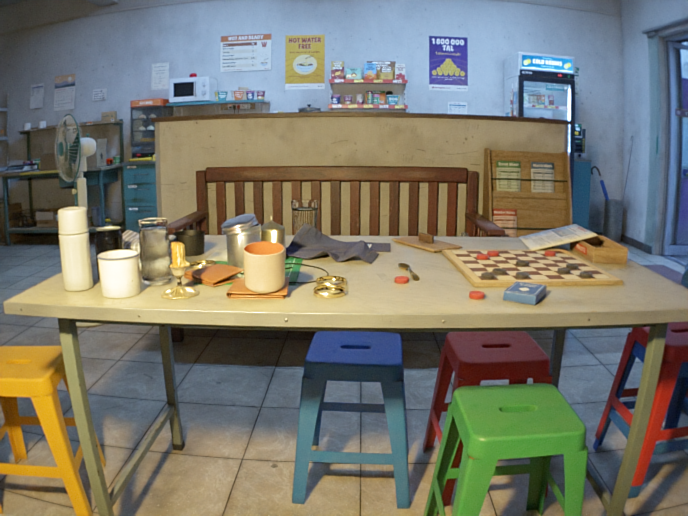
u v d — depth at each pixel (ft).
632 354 5.381
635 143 17.969
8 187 19.854
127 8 18.426
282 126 10.960
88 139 9.981
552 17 18.123
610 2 17.852
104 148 18.111
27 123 18.724
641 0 16.048
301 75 18.897
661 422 4.716
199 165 11.166
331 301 3.497
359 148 11.008
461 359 5.025
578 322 3.227
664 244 16.641
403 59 18.681
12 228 18.412
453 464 5.034
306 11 18.416
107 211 20.102
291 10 18.420
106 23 18.596
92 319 3.320
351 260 4.658
